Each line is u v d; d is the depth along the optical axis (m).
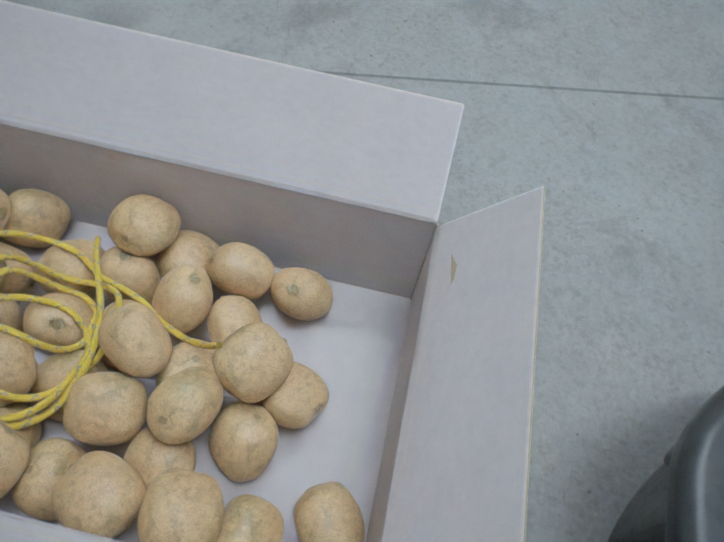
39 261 0.458
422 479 0.314
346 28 0.697
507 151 0.618
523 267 0.346
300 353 0.476
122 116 0.433
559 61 0.702
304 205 0.440
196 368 0.388
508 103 0.656
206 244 0.479
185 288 0.428
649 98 0.682
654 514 0.341
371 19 0.710
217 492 0.366
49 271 0.440
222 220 0.477
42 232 0.477
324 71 0.655
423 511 0.303
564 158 0.620
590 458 0.457
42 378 0.407
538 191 0.371
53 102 0.434
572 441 0.463
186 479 0.359
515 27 0.728
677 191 0.611
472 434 0.308
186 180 0.445
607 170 0.617
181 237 0.474
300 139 0.429
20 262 0.451
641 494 0.385
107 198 0.486
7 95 0.435
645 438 0.470
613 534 0.379
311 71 0.430
